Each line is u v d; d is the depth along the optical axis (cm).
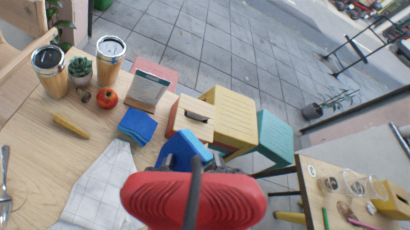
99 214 37.3
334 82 258.7
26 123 45.7
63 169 41.9
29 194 36.3
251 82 192.2
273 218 109.3
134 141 51.8
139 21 200.5
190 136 26.4
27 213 34.0
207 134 49.5
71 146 45.9
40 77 41.0
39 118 47.6
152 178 10.6
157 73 104.8
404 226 128.6
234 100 92.4
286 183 128.6
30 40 133.5
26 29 63.9
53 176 40.2
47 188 38.3
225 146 86.7
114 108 56.4
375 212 55.8
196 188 7.3
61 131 47.5
